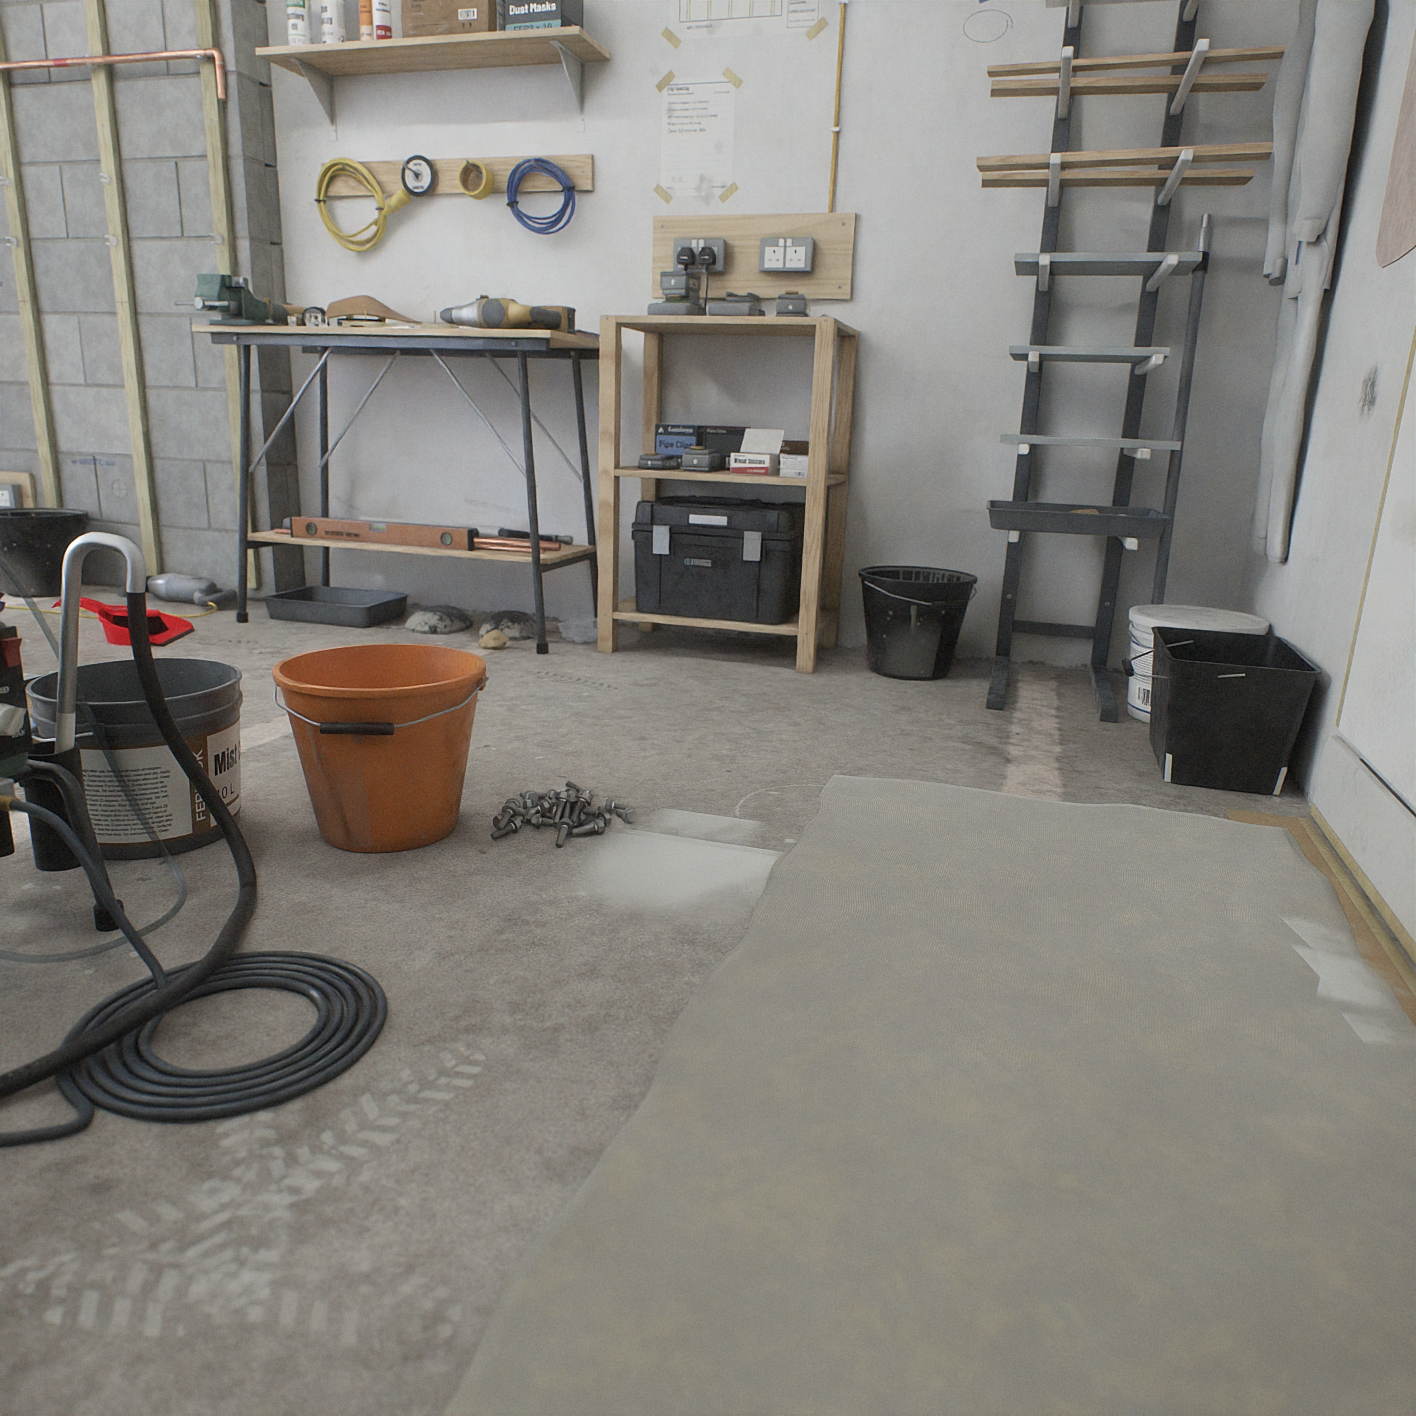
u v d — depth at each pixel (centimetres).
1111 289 274.9
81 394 356.4
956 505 299.4
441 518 347.0
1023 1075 111.6
